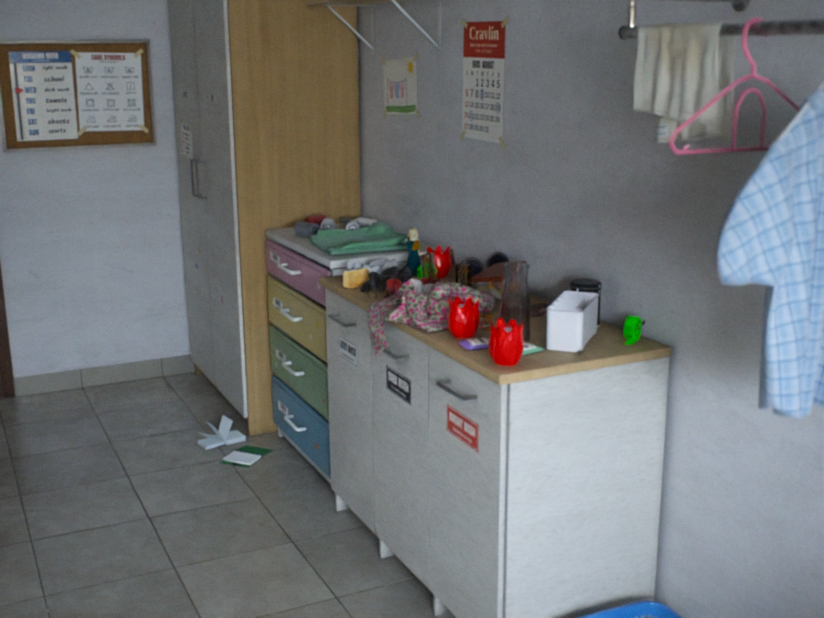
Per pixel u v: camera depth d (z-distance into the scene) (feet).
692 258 8.052
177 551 10.814
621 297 8.960
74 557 10.689
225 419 13.892
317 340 11.889
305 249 12.015
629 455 8.438
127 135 15.646
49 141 15.161
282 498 12.102
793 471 7.326
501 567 8.147
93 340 16.171
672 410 8.500
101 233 15.843
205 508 11.845
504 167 10.519
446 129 11.585
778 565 7.572
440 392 8.729
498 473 7.947
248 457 13.264
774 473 7.502
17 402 15.526
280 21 12.966
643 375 8.304
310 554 10.736
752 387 7.609
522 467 7.965
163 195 16.137
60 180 15.390
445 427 8.720
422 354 8.971
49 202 15.393
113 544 10.974
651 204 8.434
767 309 5.444
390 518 10.114
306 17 13.104
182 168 15.672
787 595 7.521
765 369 5.552
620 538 8.611
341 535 11.159
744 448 7.763
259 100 13.082
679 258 8.194
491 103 10.593
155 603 9.780
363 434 10.520
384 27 12.777
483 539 8.314
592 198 9.180
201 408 15.219
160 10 15.466
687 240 8.080
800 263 5.379
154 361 16.663
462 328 8.533
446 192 11.769
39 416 14.914
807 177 5.320
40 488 12.411
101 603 9.782
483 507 8.248
